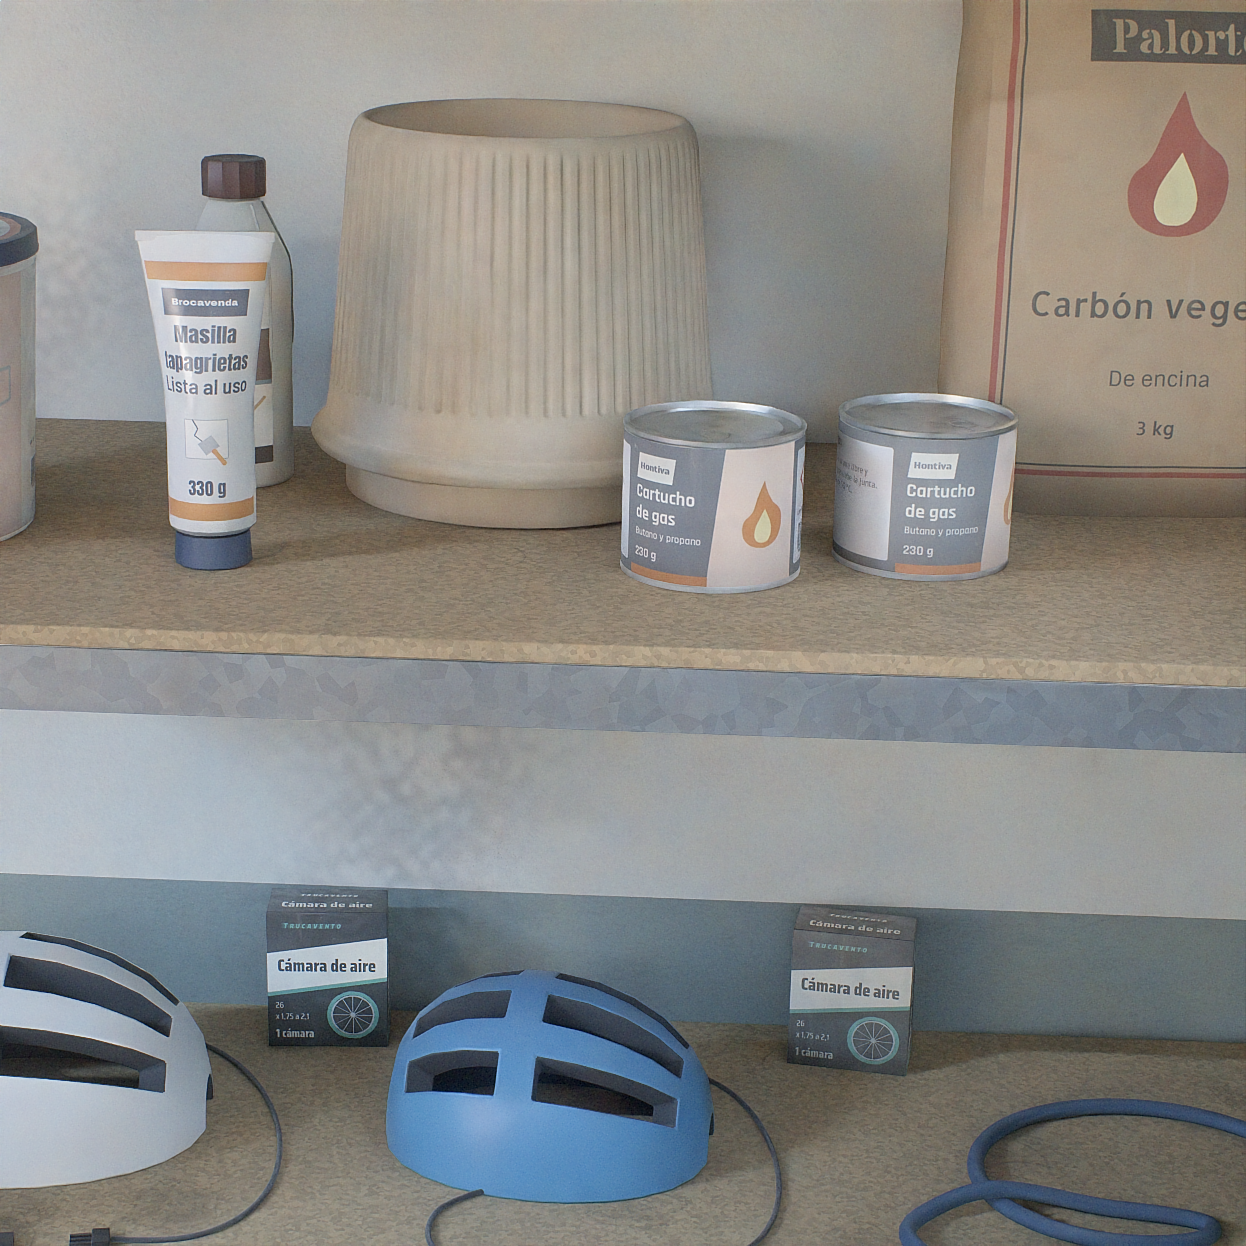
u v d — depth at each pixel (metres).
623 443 1.635
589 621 1.473
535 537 1.634
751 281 1.866
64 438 1.850
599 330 1.614
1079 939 2.014
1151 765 1.968
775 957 2.029
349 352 1.666
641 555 1.541
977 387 1.686
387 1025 1.979
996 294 1.662
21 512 1.611
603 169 1.590
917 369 1.881
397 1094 1.818
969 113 1.662
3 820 2.020
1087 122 1.617
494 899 2.023
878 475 1.553
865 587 1.548
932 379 1.883
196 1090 1.837
